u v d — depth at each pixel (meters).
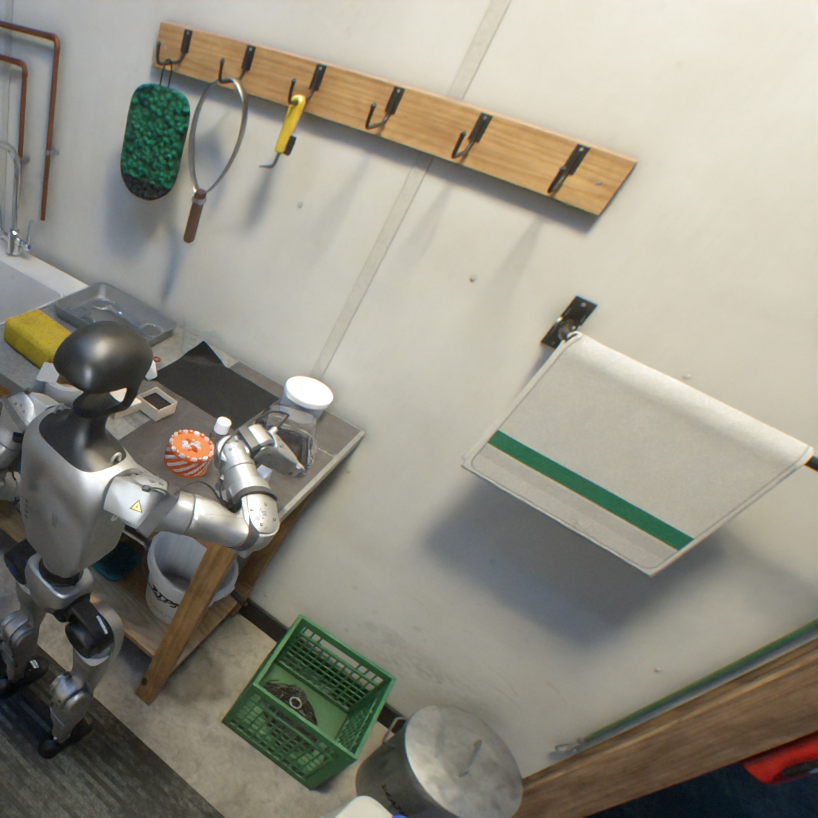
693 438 0.888
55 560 1.091
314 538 1.719
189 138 1.293
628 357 0.917
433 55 0.970
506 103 0.933
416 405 1.313
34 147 1.724
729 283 0.841
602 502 1.032
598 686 1.305
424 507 1.421
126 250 1.683
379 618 1.687
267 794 1.702
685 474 0.918
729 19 0.706
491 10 0.881
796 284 0.785
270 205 1.323
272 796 1.699
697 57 0.747
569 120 0.886
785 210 0.757
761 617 1.009
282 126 1.146
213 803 1.676
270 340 1.502
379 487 1.484
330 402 1.385
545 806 1.551
